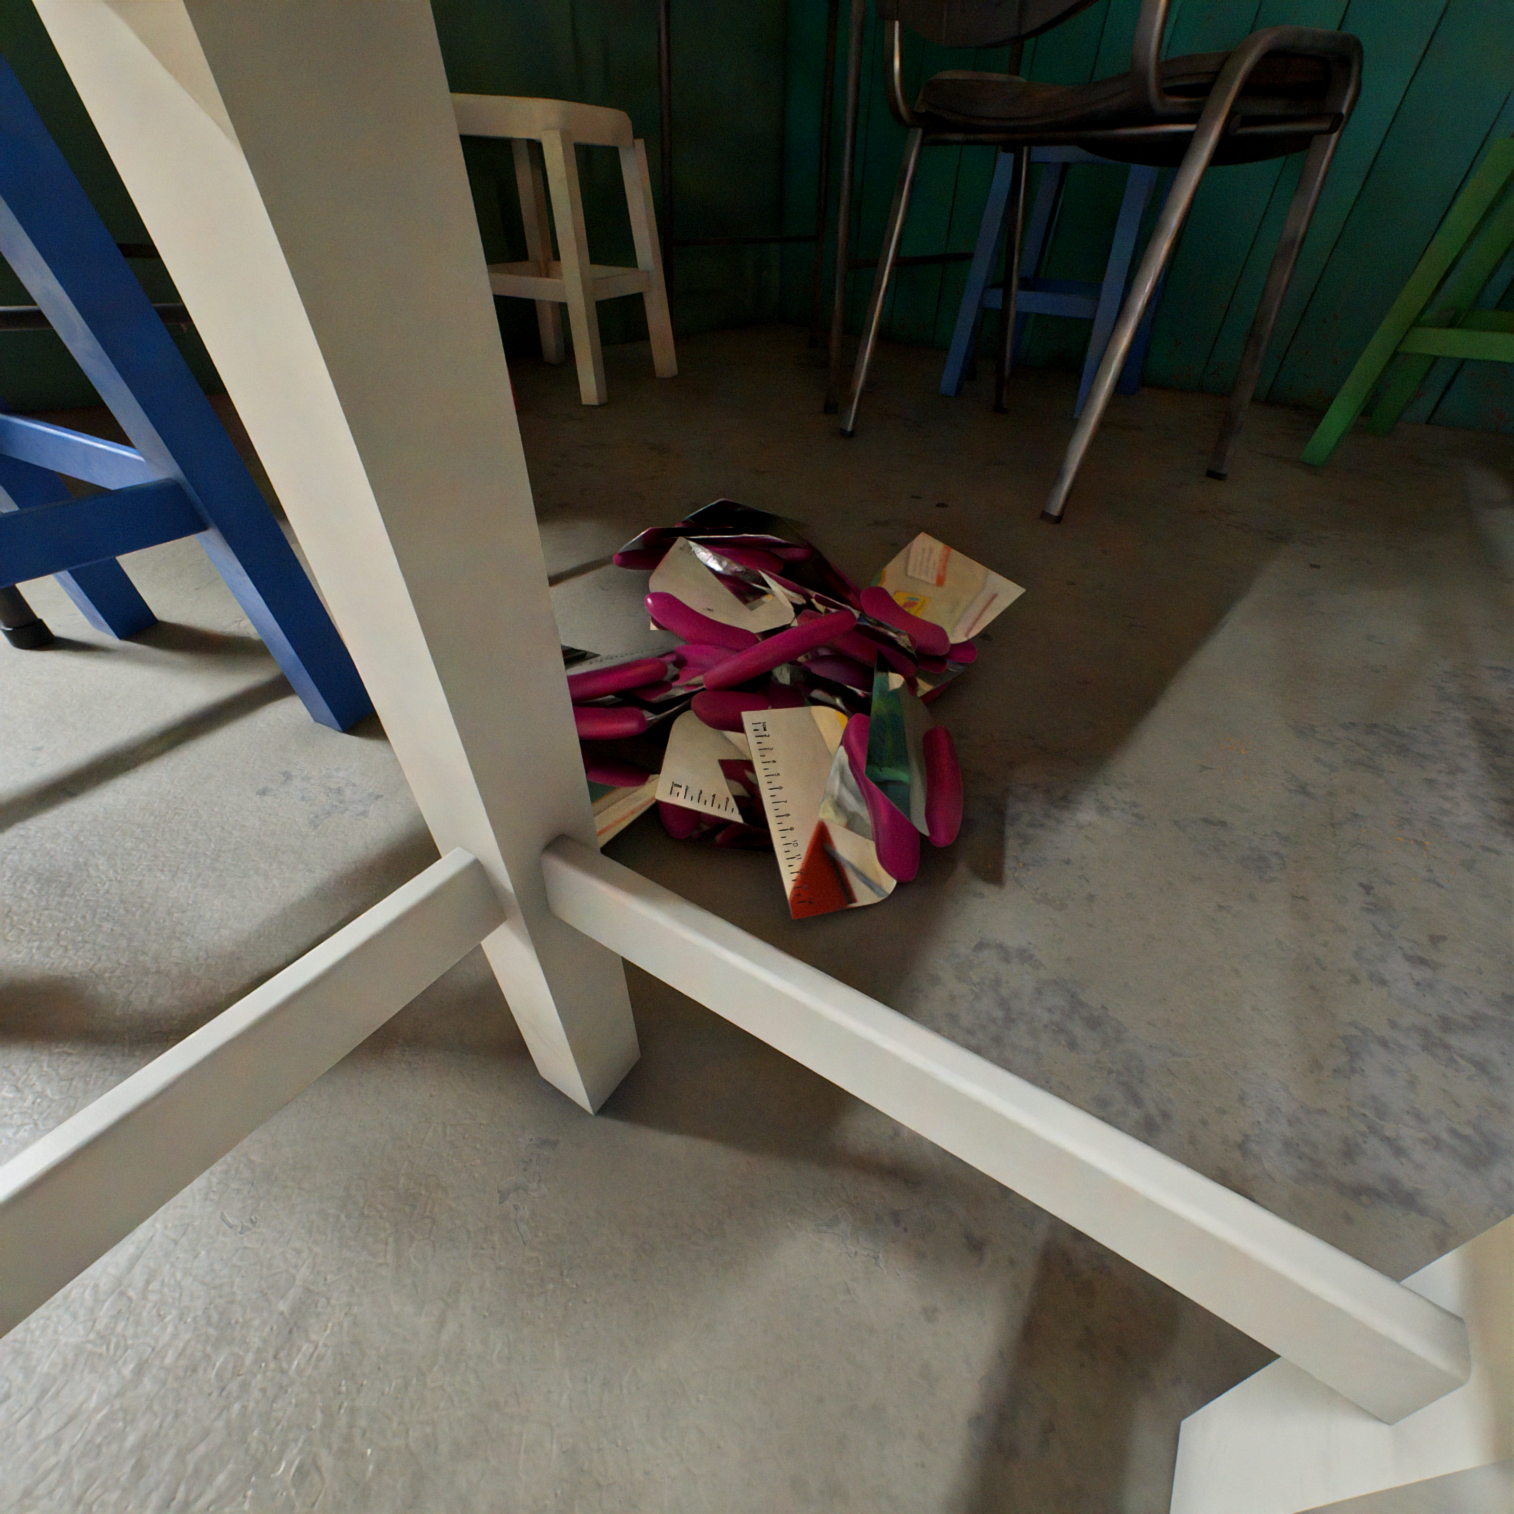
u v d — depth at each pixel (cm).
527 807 22.3
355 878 49.9
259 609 55.2
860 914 49.0
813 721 53.3
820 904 48.0
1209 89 85.4
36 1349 30.5
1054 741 65.0
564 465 120.6
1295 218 100.8
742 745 54.4
